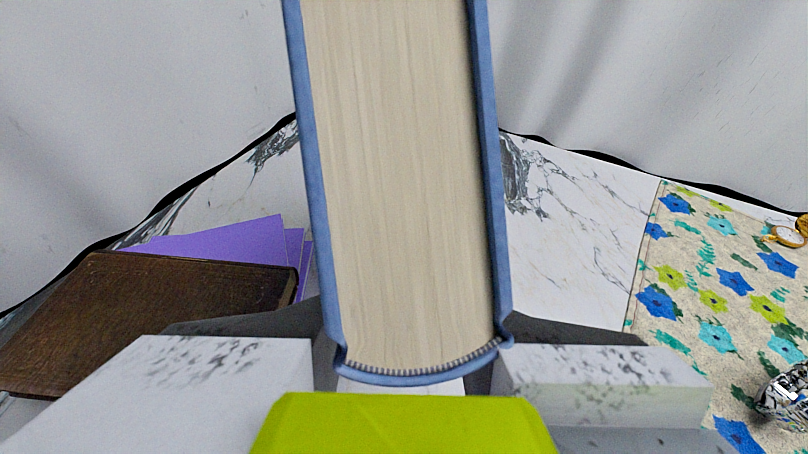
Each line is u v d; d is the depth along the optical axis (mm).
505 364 61
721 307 352
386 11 61
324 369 80
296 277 299
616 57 439
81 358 223
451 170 64
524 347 66
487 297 67
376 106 62
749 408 285
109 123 362
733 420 278
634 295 359
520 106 546
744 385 298
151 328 239
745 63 380
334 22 60
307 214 437
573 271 384
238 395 52
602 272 384
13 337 232
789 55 364
